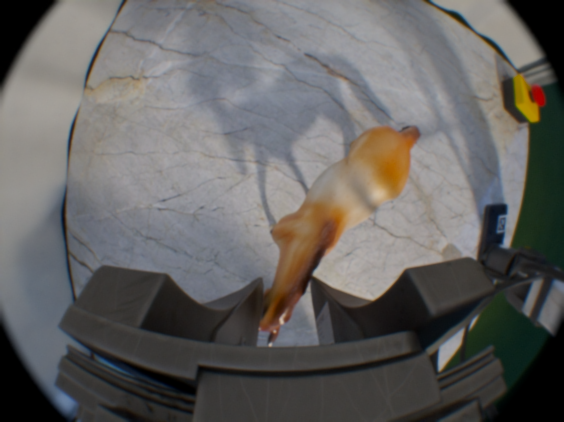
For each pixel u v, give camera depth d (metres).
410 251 0.259
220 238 0.270
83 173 0.270
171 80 0.242
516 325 1.105
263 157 0.252
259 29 0.227
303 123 0.244
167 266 0.281
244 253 0.271
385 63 0.225
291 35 0.226
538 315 0.088
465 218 0.247
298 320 0.282
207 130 0.251
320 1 0.214
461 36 0.200
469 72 0.212
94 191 0.273
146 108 0.250
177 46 0.234
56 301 0.260
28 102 0.137
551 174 0.865
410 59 0.220
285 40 0.228
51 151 0.225
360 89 0.233
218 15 0.224
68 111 0.234
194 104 0.247
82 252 0.294
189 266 0.279
